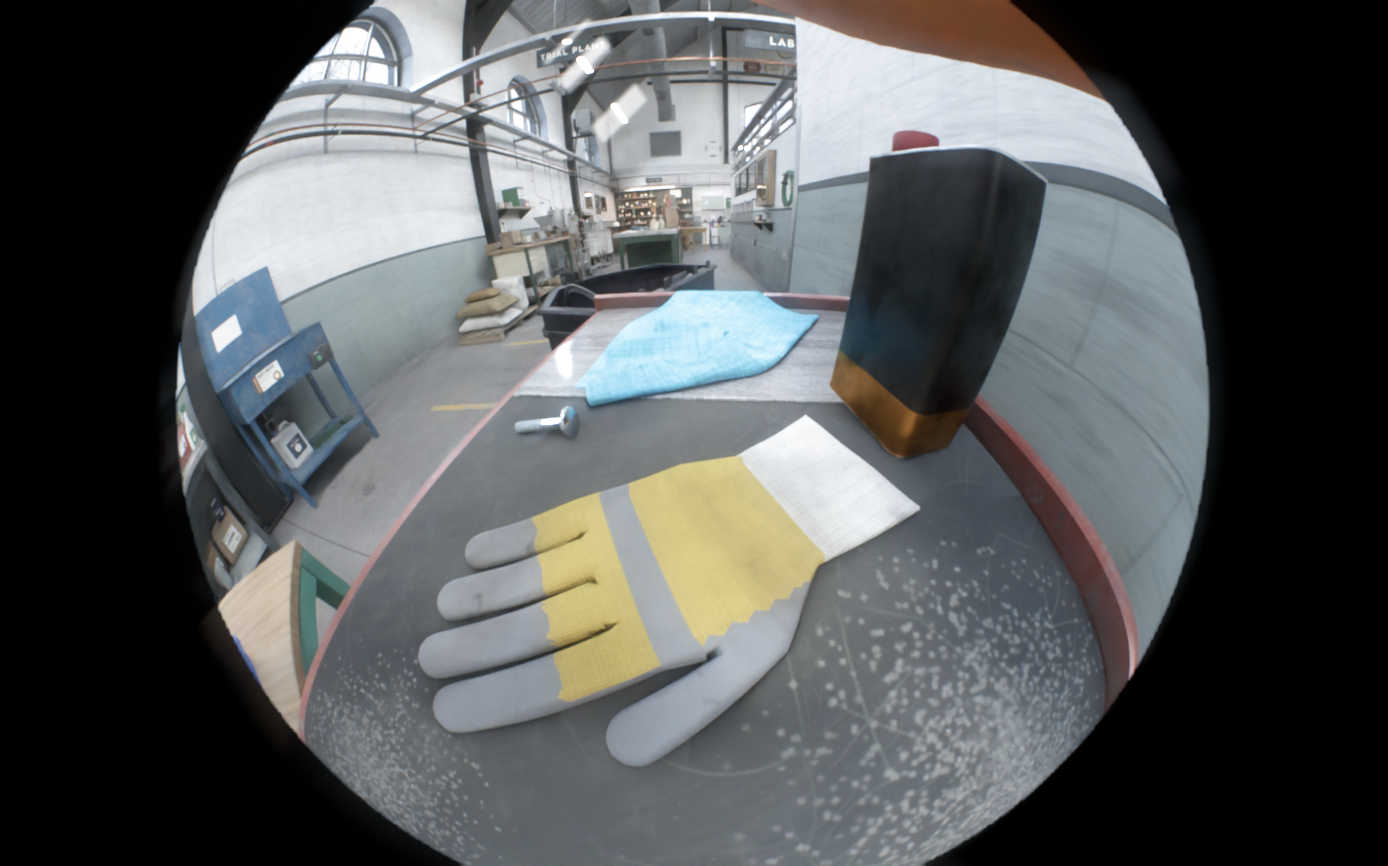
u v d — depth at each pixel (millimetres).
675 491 158
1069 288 198
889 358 177
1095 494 171
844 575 123
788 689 86
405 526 141
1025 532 119
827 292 917
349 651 70
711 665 89
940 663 80
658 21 1277
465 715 65
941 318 130
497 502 163
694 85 7627
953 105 270
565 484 177
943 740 54
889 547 132
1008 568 106
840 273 814
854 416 226
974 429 199
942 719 61
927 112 333
